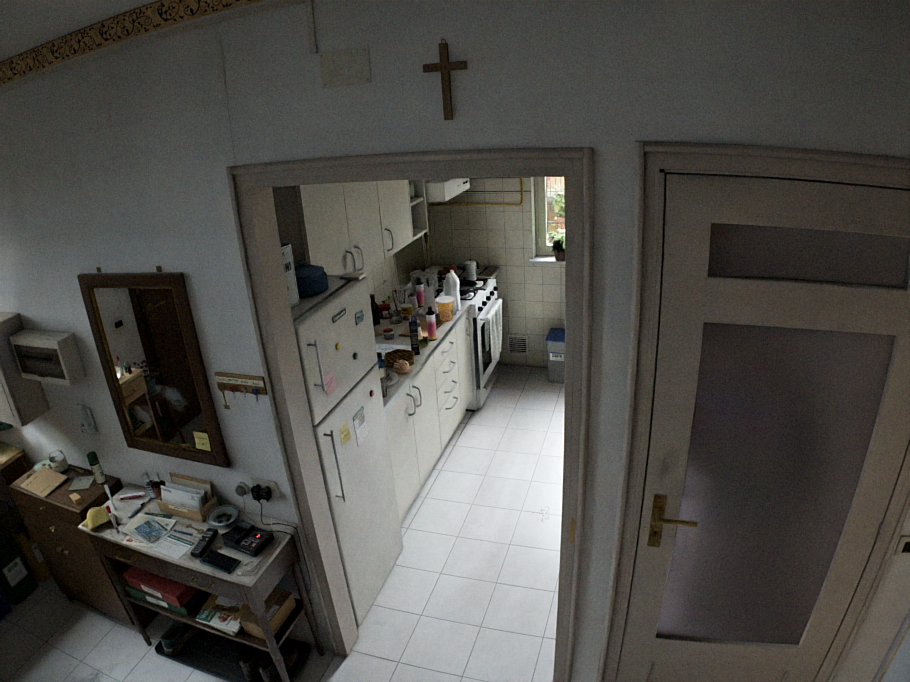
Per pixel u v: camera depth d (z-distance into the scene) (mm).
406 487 3332
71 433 2625
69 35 1746
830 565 1673
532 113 1438
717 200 1373
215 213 1847
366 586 2761
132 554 2245
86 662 2488
